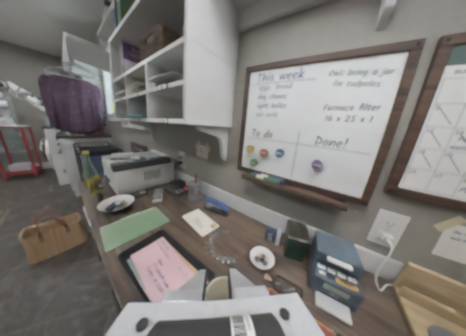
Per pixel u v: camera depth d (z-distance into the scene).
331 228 0.450
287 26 0.423
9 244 1.011
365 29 0.319
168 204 0.672
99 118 1.754
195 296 0.086
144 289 0.297
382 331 0.256
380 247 0.375
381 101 0.320
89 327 0.655
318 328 0.061
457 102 0.249
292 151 0.479
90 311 0.718
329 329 0.259
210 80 0.456
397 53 0.288
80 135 1.775
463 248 0.276
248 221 0.607
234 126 0.621
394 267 0.350
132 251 0.381
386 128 0.320
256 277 0.363
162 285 0.302
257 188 0.605
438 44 0.250
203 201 0.737
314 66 0.393
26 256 0.946
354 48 0.339
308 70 0.404
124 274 0.330
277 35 0.446
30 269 0.867
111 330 0.057
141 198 0.695
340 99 0.371
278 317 0.067
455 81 0.246
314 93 0.407
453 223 0.281
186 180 0.902
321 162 0.411
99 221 0.498
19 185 1.899
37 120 2.437
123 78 0.705
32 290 0.758
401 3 0.274
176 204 0.681
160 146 1.078
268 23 0.455
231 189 0.697
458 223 0.276
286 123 0.474
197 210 0.647
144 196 0.717
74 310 0.709
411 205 0.323
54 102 1.407
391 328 0.260
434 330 0.240
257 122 0.539
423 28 0.263
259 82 0.505
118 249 0.397
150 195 0.735
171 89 0.457
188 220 0.569
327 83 0.382
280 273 0.379
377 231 0.371
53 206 1.554
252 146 0.564
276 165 0.524
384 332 0.254
